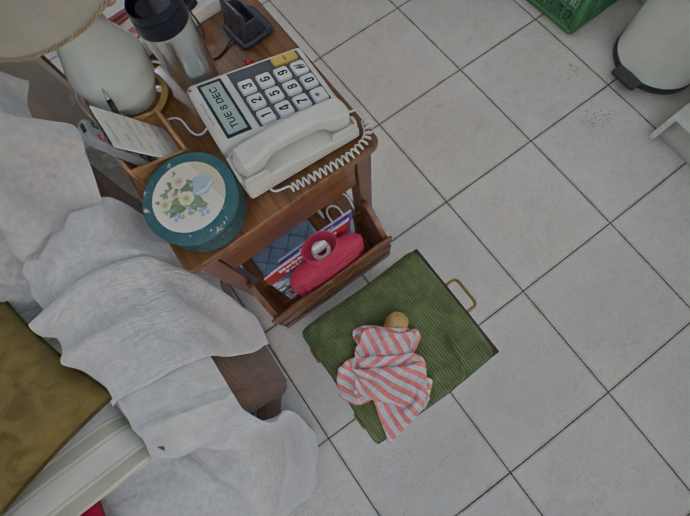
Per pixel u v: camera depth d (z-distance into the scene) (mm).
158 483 712
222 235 605
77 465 584
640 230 1184
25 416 536
